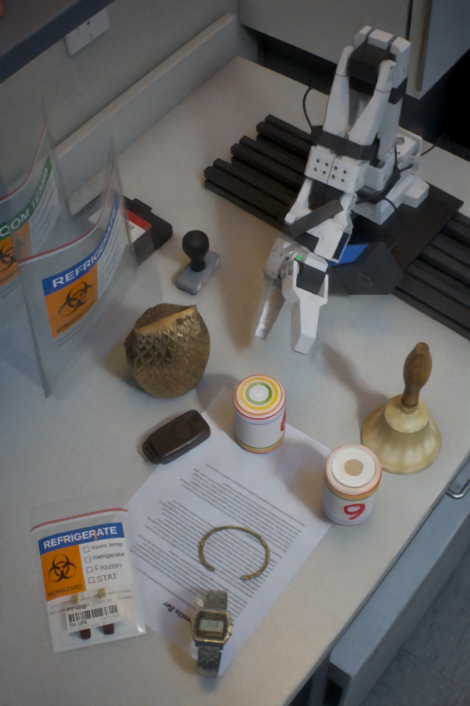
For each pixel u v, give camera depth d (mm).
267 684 795
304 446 930
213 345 1006
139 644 823
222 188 1122
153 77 1163
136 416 960
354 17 1139
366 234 1036
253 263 1068
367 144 865
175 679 802
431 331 1001
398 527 874
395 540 867
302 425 944
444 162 1148
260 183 1098
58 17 608
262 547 871
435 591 1618
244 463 922
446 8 1089
